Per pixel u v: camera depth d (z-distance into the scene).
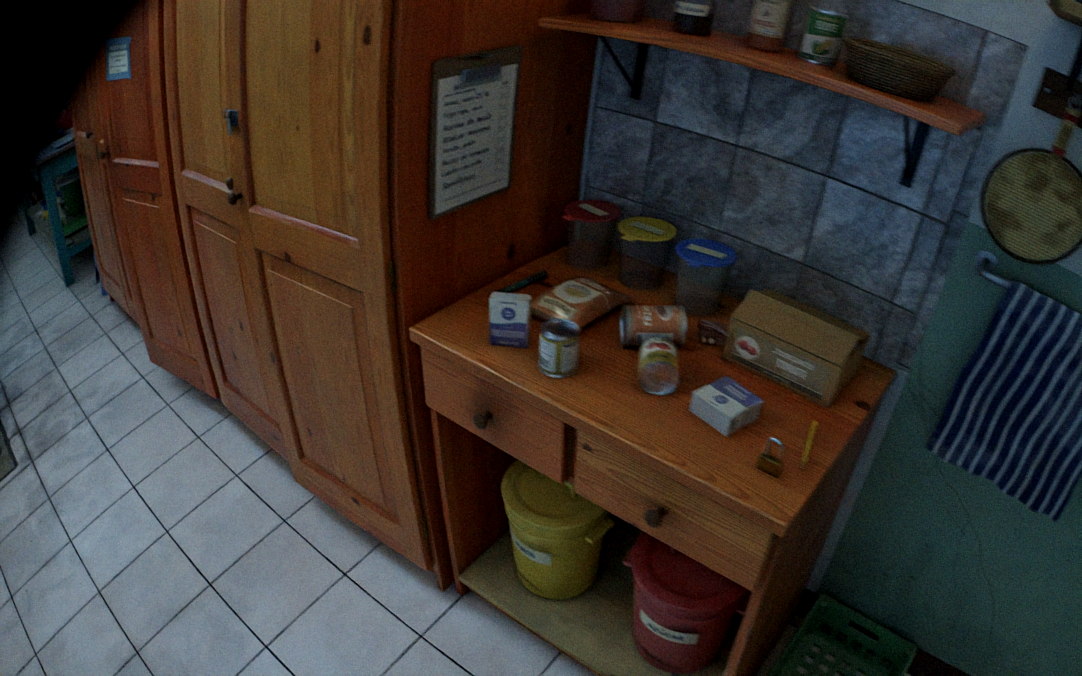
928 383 1.425
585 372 1.220
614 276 1.486
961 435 1.350
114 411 1.971
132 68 1.160
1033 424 1.257
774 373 1.292
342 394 1.444
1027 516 1.486
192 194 1.369
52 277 2.522
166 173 1.389
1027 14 0.896
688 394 1.231
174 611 1.535
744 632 1.311
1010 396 1.259
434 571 1.857
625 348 1.295
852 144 1.183
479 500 1.717
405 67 0.893
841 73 0.990
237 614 1.600
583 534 1.628
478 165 1.182
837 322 1.312
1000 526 1.536
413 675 1.638
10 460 1.643
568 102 1.313
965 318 1.302
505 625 1.810
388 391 1.347
